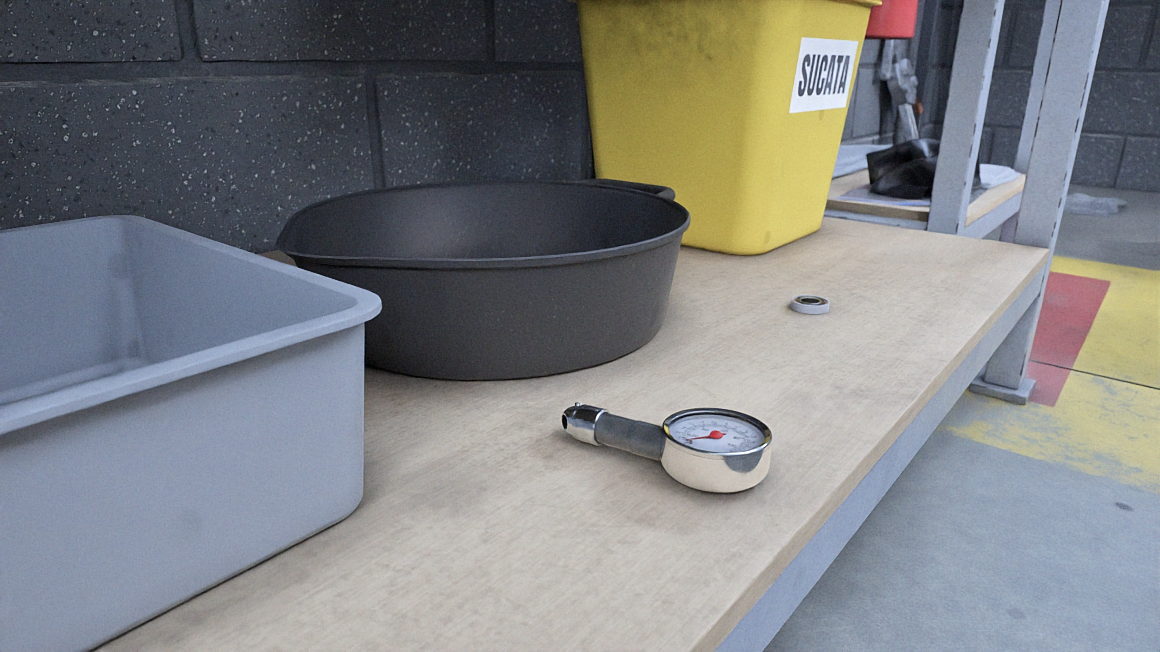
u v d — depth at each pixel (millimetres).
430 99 931
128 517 246
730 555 306
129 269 469
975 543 619
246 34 736
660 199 620
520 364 464
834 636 518
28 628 230
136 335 481
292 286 342
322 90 813
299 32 778
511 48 1017
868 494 411
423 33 899
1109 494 689
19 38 595
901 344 535
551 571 296
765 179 733
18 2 589
